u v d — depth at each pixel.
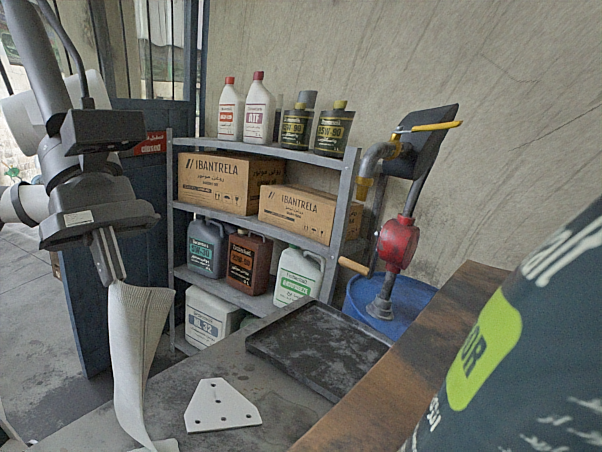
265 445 0.555
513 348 0.053
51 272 2.952
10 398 1.859
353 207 1.052
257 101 0.921
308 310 0.828
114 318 0.376
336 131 0.812
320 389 0.622
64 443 0.557
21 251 3.419
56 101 0.266
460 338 0.202
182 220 1.814
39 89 0.267
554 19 0.729
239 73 1.141
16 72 3.868
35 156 4.570
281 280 1.385
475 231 0.898
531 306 0.050
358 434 0.145
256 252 1.377
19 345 2.196
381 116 0.916
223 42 1.132
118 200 0.328
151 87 1.151
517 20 0.749
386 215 1.092
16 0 0.260
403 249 0.691
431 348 0.191
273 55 1.038
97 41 0.957
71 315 1.657
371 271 0.848
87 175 0.309
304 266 1.280
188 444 0.558
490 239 0.882
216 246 1.520
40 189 0.574
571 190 0.771
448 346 0.194
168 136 1.208
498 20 0.760
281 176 1.276
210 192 1.317
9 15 0.264
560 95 0.742
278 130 1.110
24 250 3.432
